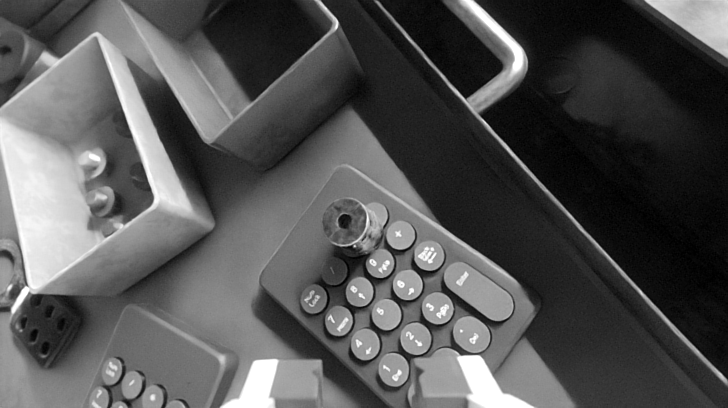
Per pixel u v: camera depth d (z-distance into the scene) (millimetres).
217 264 331
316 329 275
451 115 295
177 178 321
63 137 401
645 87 728
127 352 320
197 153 365
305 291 279
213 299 325
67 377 353
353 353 265
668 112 708
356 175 290
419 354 250
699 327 341
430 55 490
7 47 428
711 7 251
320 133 328
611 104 739
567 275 249
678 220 347
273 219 324
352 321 266
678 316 353
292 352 293
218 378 291
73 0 453
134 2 353
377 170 305
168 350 308
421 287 258
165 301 339
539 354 244
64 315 358
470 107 252
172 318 328
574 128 390
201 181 356
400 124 307
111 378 317
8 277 403
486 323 247
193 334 312
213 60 377
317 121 321
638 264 375
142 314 323
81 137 407
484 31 271
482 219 272
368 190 285
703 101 696
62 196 367
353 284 271
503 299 243
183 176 331
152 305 340
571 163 412
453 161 288
